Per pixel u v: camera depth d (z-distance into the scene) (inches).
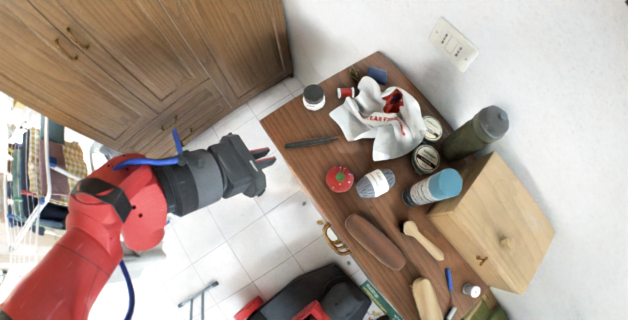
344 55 34.87
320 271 44.08
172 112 44.28
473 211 15.62
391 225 20.66
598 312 10.78
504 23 11.51
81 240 5.30
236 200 54.85
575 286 14.17
